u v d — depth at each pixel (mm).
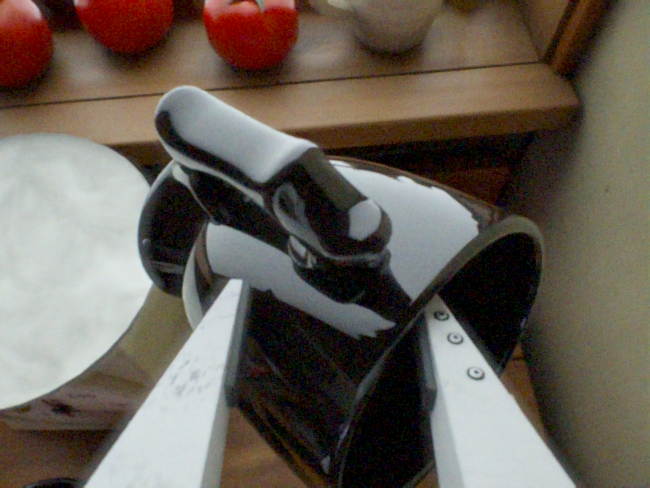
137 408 399
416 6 371
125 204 340
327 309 127
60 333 302
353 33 423
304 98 392
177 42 420
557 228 449
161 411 103
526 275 177
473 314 199
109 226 333
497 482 92
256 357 139
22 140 362
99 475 92
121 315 306
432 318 126
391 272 125
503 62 407
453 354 117
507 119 392
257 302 140
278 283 137
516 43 416
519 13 431
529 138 509
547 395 498
